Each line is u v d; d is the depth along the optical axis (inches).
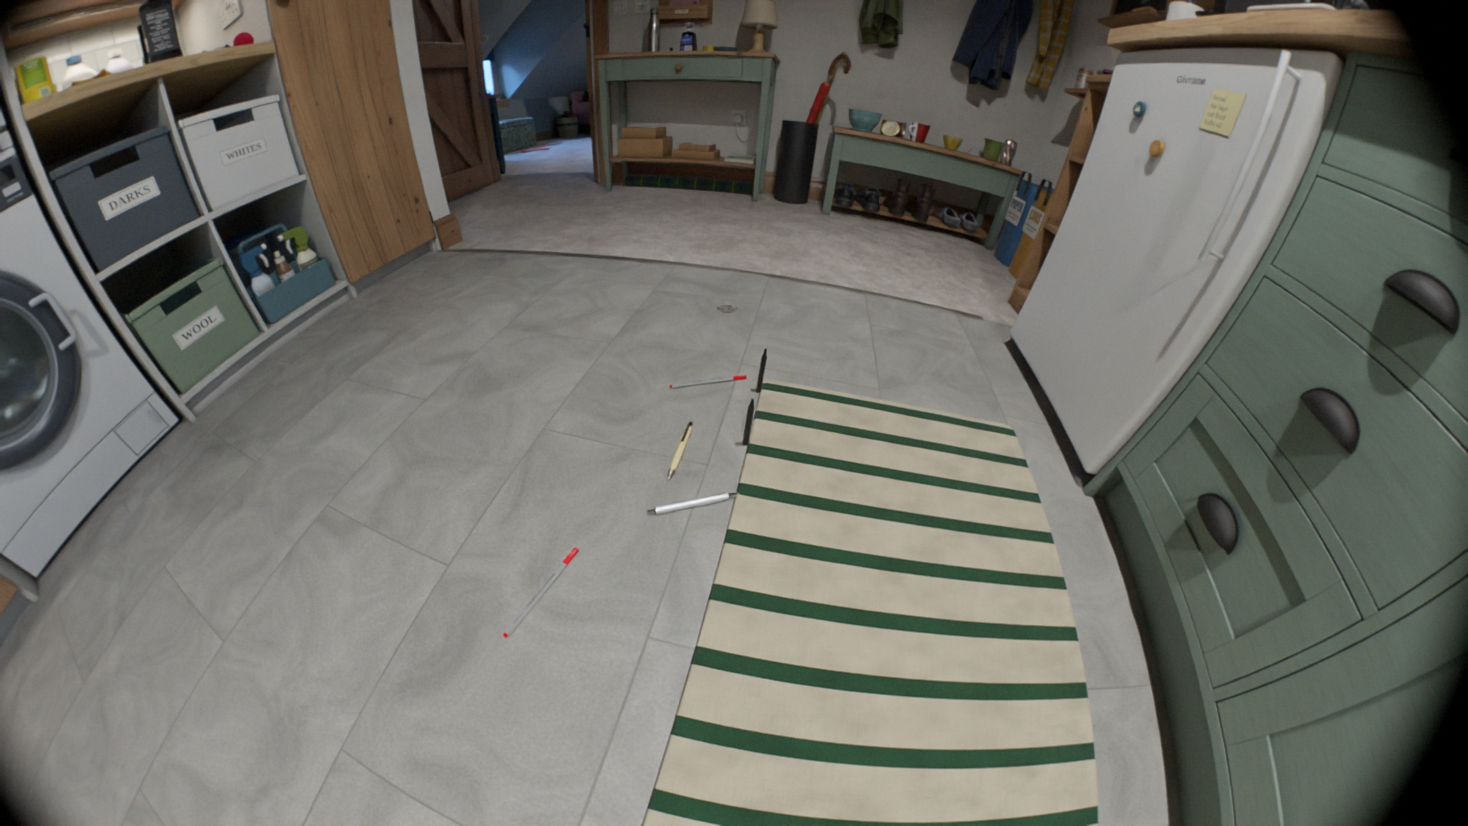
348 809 9.37
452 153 80.20
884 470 25.96
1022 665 15.64
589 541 21.73
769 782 12.72
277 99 24.56
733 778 12.89
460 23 63.98
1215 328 13.75
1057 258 30.08
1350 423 5.39
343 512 21.41
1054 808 9.78
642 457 26.54
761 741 14.13
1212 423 13.70
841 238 63.20
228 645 13.21
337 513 21.28
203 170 20.64
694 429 28.62
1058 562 20.05
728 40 64.50
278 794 8.63
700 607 19.16
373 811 9.67
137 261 25.31
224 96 24.42
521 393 30.93
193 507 19.25
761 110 65.26
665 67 62.69
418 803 10.53
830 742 13.95
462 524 21.86
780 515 23.27
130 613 11.75
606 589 19.66
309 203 34.84
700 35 64.69
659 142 75.43
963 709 14.43
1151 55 13.75
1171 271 16.54
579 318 39.79
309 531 19.95
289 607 16.02
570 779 12.57
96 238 12.76
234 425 26.29
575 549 20.98
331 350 35.55
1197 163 12.91
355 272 43.10
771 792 12.39
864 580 20.09
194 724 9.20
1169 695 12.03
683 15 60.22
